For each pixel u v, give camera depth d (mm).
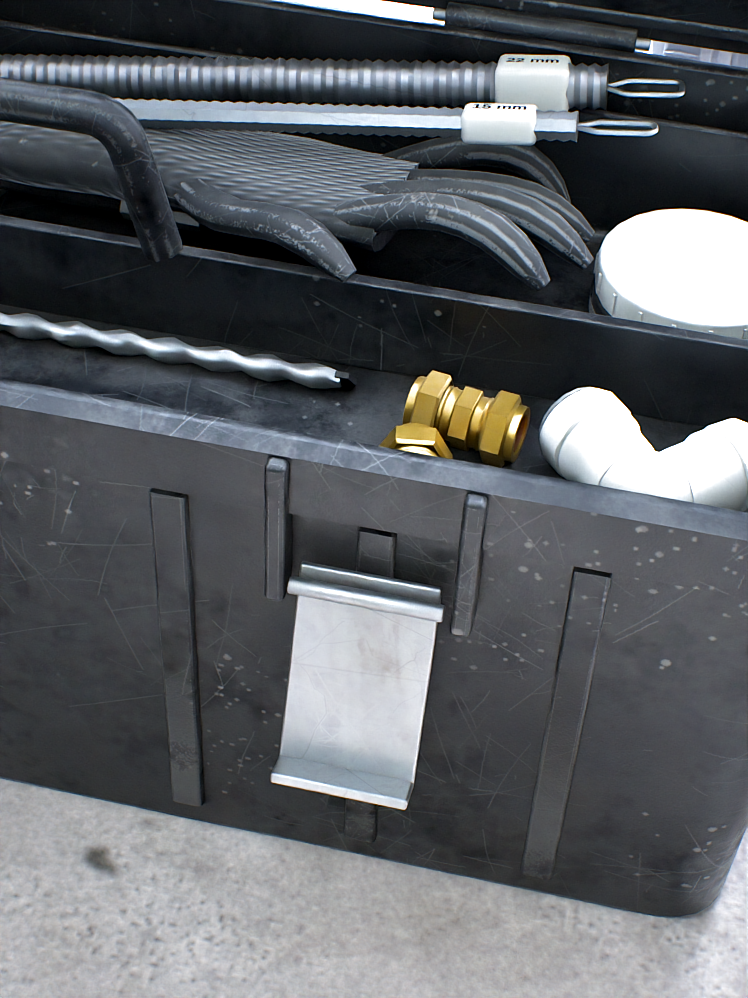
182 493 538
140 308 675
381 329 656
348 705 563
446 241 737
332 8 728
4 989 621
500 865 650
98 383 656
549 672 568
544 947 644
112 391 653
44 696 640
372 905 655
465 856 651
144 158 627
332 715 566
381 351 663
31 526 574
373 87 704
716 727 568
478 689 582
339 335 662
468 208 642
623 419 607
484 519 513
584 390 614
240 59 715
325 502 527
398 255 727
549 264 728
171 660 601
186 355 660
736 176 714
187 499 547
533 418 653
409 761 567
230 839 674
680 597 530
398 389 662
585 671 557
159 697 624
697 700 561
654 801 603
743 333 653
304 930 645
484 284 715
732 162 710
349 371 668
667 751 582
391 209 652
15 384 535
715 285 667
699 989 634
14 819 676
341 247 635
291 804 653
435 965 637
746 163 709
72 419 528
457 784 621
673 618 537
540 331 640
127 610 594
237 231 648
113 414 527
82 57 729
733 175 714
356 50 730
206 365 660
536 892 662
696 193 723
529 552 523
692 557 510
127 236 659
